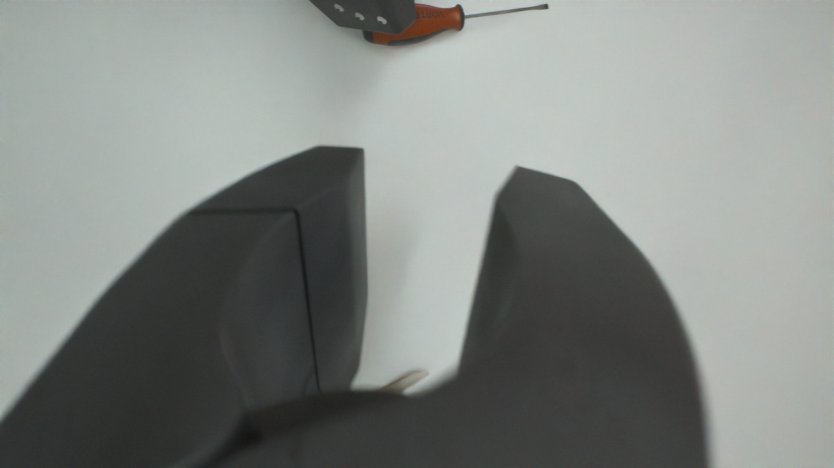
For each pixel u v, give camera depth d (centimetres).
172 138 30.2
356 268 10.9
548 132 34.7
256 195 7.7
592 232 7.5
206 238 6.4
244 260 6.0
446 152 33.4
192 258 6.0
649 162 36.3
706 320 37.9
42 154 28.9
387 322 33.3
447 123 33.3
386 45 31.2
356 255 10.7
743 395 38.9
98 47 29.2
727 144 37.5
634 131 36.0
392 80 32.5
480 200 34.0
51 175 29.0
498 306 7.6
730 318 38.3
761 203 38.3
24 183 28.8
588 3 34.8
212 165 30.7
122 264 30.0
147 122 29.9
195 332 5.0
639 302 5.9
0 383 29.1
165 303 5.3
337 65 31.8
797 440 40.1
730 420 38.8
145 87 29.7
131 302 5.3
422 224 33.4
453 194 33.7
